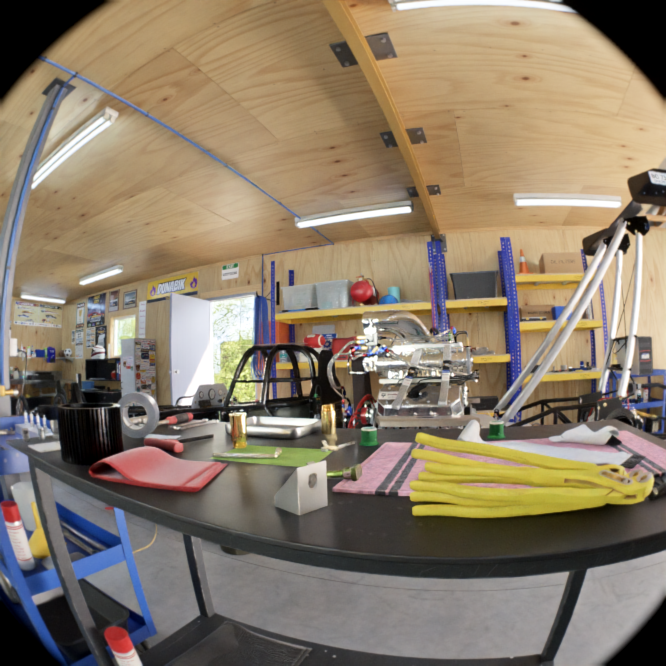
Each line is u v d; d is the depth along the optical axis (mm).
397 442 710
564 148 2138
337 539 297
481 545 257
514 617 1091
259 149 2456
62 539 567
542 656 613
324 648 843
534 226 3886
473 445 345
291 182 3049
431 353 2425
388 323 2476
